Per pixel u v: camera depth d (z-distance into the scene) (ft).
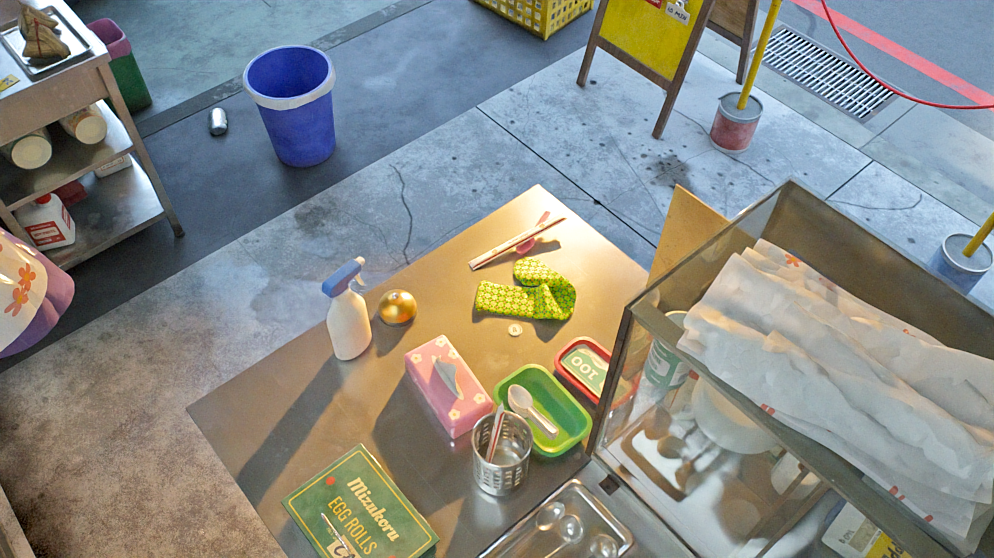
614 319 5.291
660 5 9.210
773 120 10.370
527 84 10.801
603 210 9.356
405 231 9.143
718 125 9.794
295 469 4.622
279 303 8.503
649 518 4.445
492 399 4.916
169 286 8.640
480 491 4.543
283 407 4.875
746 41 10.121
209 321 8.354
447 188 9.571
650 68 9.765
